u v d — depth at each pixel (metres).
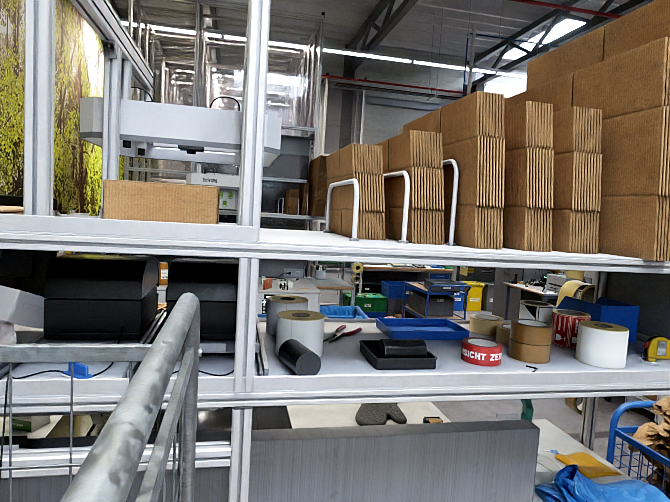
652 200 1.125
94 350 0.740
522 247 1.196
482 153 1.138
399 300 7.283
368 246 1.017
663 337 1.415
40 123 0.882
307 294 4.894
